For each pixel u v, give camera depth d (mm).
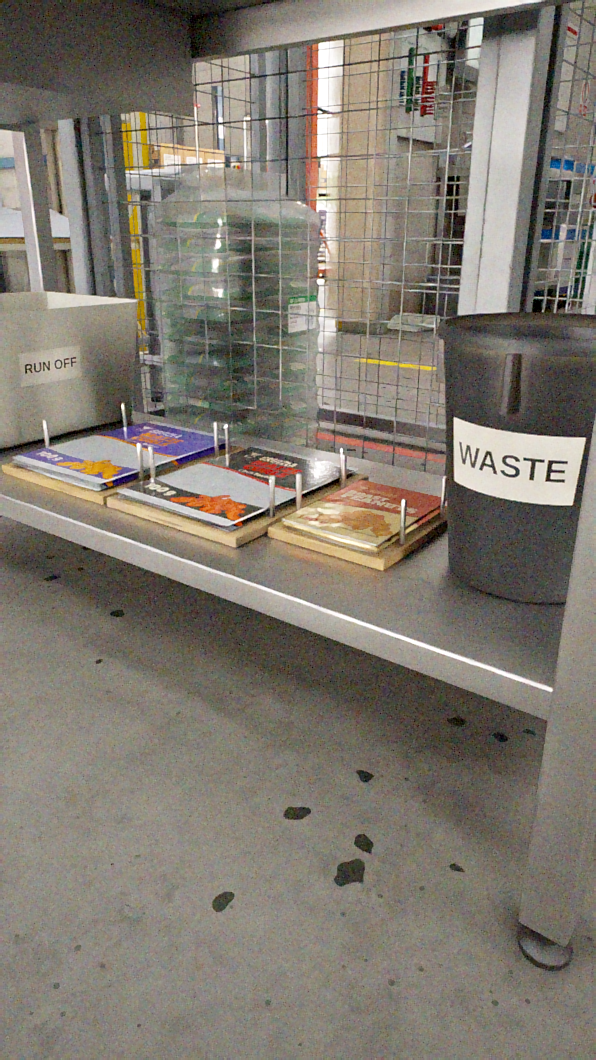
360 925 613
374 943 598
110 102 978
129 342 1244
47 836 699
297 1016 543
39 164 1365
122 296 1622
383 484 986
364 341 3798
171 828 709
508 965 582
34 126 1342
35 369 1113
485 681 582
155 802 740
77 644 1018
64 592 1162
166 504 848
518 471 621
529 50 924
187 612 1104
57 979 568
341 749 817
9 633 1044
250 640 1031
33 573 1224
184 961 582
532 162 987
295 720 865
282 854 681
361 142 3749
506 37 935
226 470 970
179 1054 518
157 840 695
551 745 517
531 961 584
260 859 675
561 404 586
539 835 546
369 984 566
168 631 1052
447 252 4790
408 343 3744
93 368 1200
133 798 745
